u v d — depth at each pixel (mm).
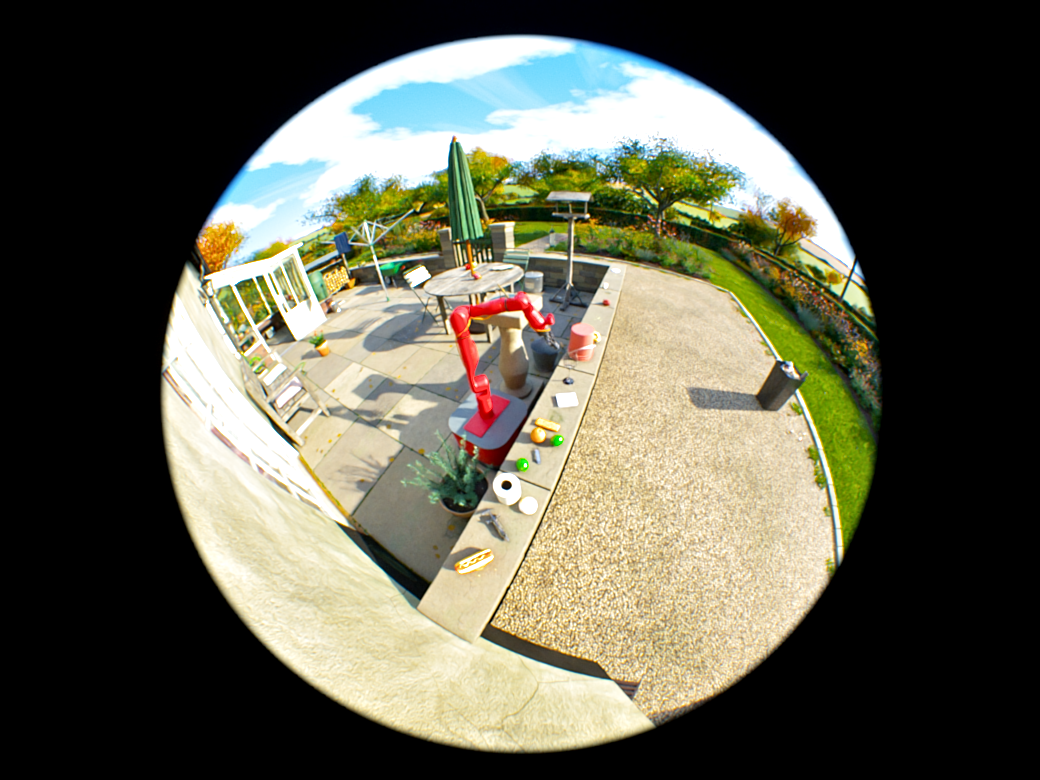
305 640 134
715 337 2565
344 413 2052
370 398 2188
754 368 2085
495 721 150
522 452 1075
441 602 614
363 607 387
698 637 588
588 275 3553
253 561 192
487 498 923
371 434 1856
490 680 313
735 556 864
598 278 3519
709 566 879
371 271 5597
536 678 386
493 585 671
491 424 1508
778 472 1162
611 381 2032
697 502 1188
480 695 232
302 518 616
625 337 2538
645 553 1035
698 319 2922
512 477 891
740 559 837
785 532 821
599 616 824
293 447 1662
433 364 2512
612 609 841
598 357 1547
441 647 405
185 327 423
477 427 1493
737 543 918
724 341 2499
